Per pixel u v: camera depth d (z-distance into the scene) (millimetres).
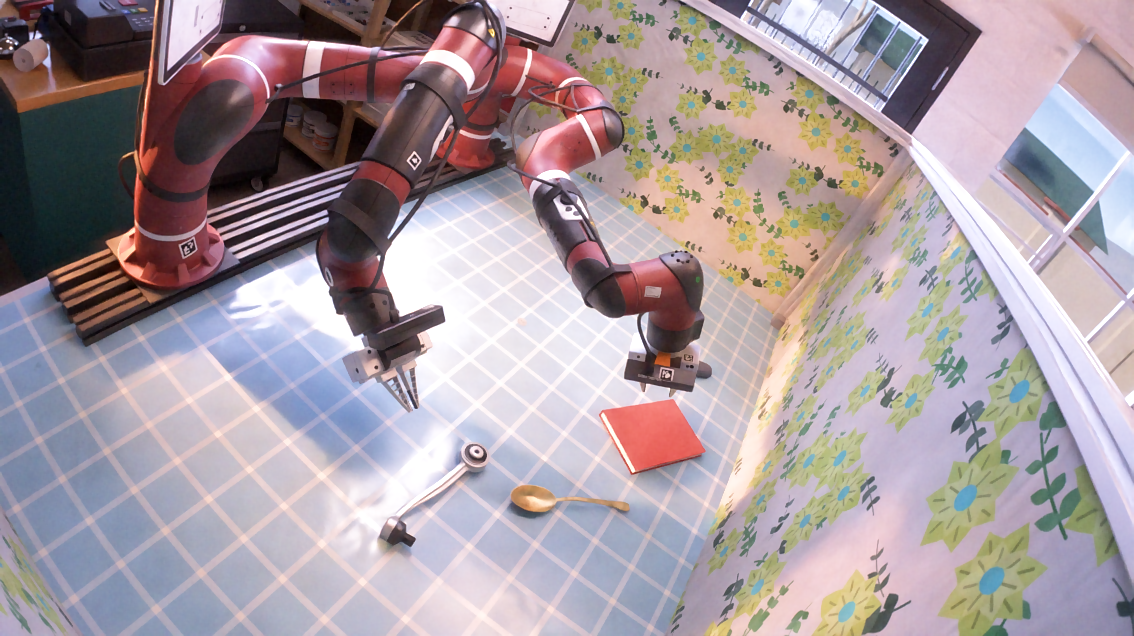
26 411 602
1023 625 251
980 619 290
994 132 1570
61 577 491
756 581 678
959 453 452
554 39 1414
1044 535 284
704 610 755
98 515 572
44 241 1182
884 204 1410
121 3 1179
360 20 2297
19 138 987
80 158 1161
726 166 1701
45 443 591
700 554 964
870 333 922
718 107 1635
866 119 1429
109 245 832
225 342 873
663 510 1018
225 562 623
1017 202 1706
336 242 694
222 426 764
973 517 373
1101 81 1271
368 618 660
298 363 916
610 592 843
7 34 959
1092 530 245
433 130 749
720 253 1829
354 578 694
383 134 719
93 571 520
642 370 958
